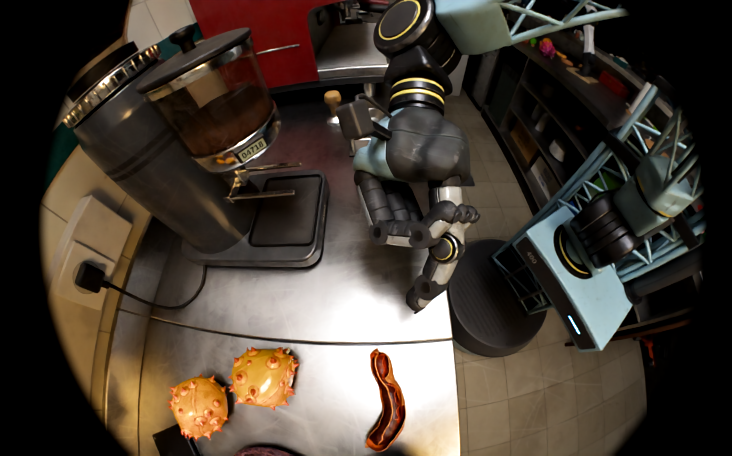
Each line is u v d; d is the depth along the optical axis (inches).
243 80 20.51
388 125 6.87
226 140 7.04
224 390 9.47
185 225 10.24
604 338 12.53
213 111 7.51
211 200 10.50
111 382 7.14
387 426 8.65
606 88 34.73
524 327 31.46
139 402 8.71
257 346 11.72
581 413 28.85
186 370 10.56
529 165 59.36
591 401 29.66
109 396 6.53
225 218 11.87
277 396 8.23
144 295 12.03
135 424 7.50
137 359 9.98
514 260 36.88
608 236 11.87
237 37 4.99
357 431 9.28
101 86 3.70
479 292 35.25
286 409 9.86
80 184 7.20
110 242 8.68
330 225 15.93
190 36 4.69
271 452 7.92
